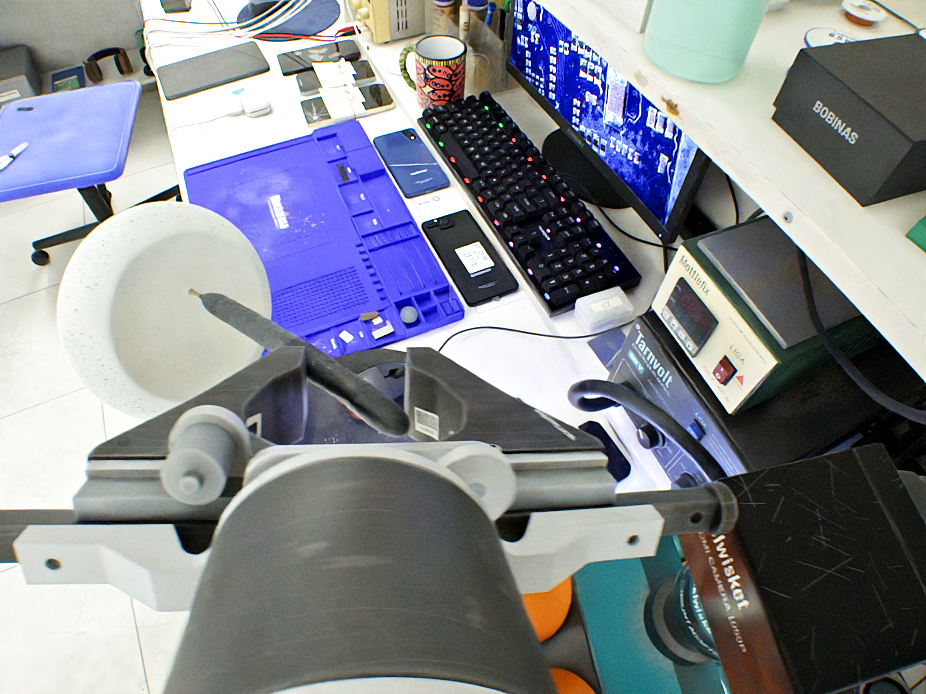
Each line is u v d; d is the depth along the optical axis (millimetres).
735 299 419
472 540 83
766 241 445
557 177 776
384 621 60
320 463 91
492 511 108
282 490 86
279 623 59
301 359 180
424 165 850
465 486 101
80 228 1662
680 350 509
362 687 51
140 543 100
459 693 53
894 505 155
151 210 230
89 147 1341
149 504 107
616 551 122
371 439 614
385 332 689
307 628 58
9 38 1856
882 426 513
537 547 110
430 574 69
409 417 189
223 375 270
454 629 62
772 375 406
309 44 1058
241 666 55
